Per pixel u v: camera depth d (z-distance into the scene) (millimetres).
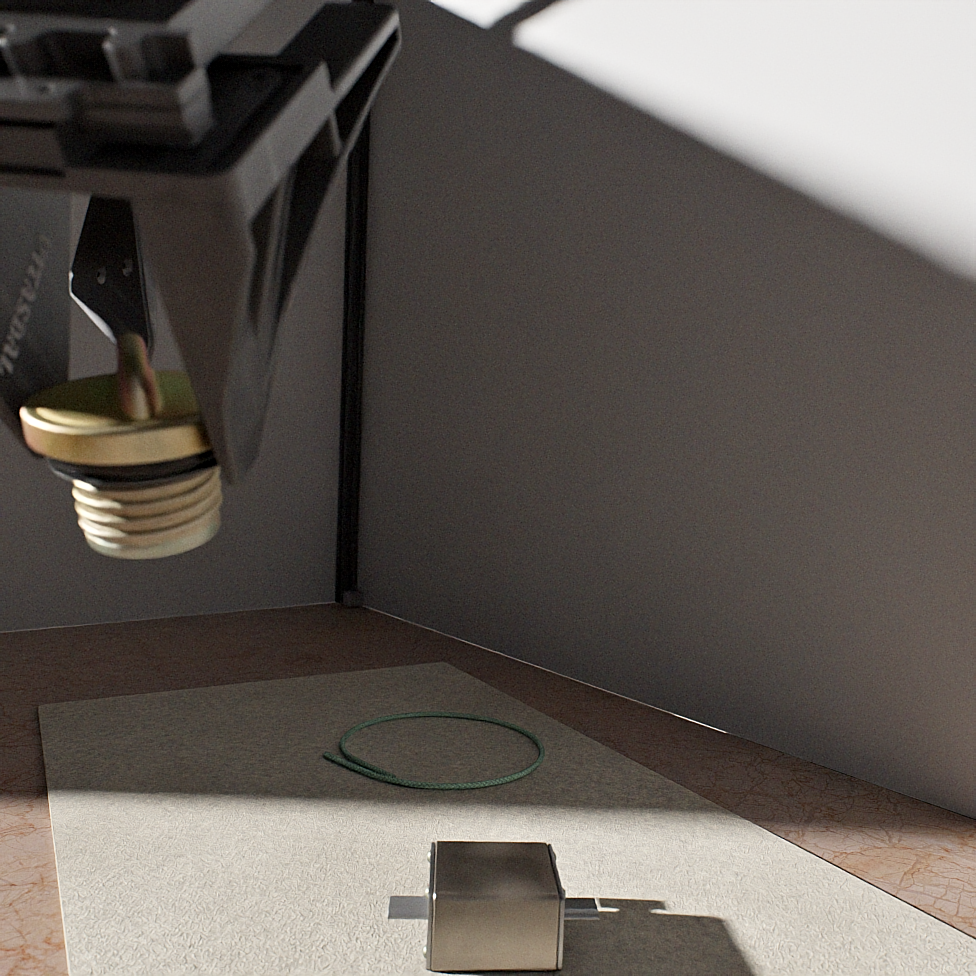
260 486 978
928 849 431
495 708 627
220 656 765
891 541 507
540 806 457
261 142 152
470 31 853
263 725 571
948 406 481
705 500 618
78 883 362
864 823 460
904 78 502
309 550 1021
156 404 197
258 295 190
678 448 638
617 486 688
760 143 581
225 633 856
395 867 385
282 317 208
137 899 351
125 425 192
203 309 165
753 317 585
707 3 617
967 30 474
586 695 683
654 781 498
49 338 216
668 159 646
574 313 730
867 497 519
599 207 706
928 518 490
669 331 645
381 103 995
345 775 490
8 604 828
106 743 527
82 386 212
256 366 204
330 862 388
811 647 549
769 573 575
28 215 206
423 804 454
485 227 832
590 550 713
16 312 205
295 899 355
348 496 1026
